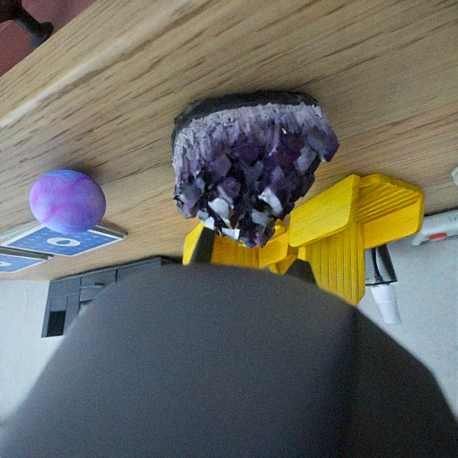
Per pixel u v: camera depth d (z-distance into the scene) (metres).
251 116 0.092
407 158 0.159
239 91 0.098
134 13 0.077
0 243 0.208
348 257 0.241
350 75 0.097
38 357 0.657
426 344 0.338
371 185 0.175
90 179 0.132
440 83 0.105
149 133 0.115
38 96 0.093
